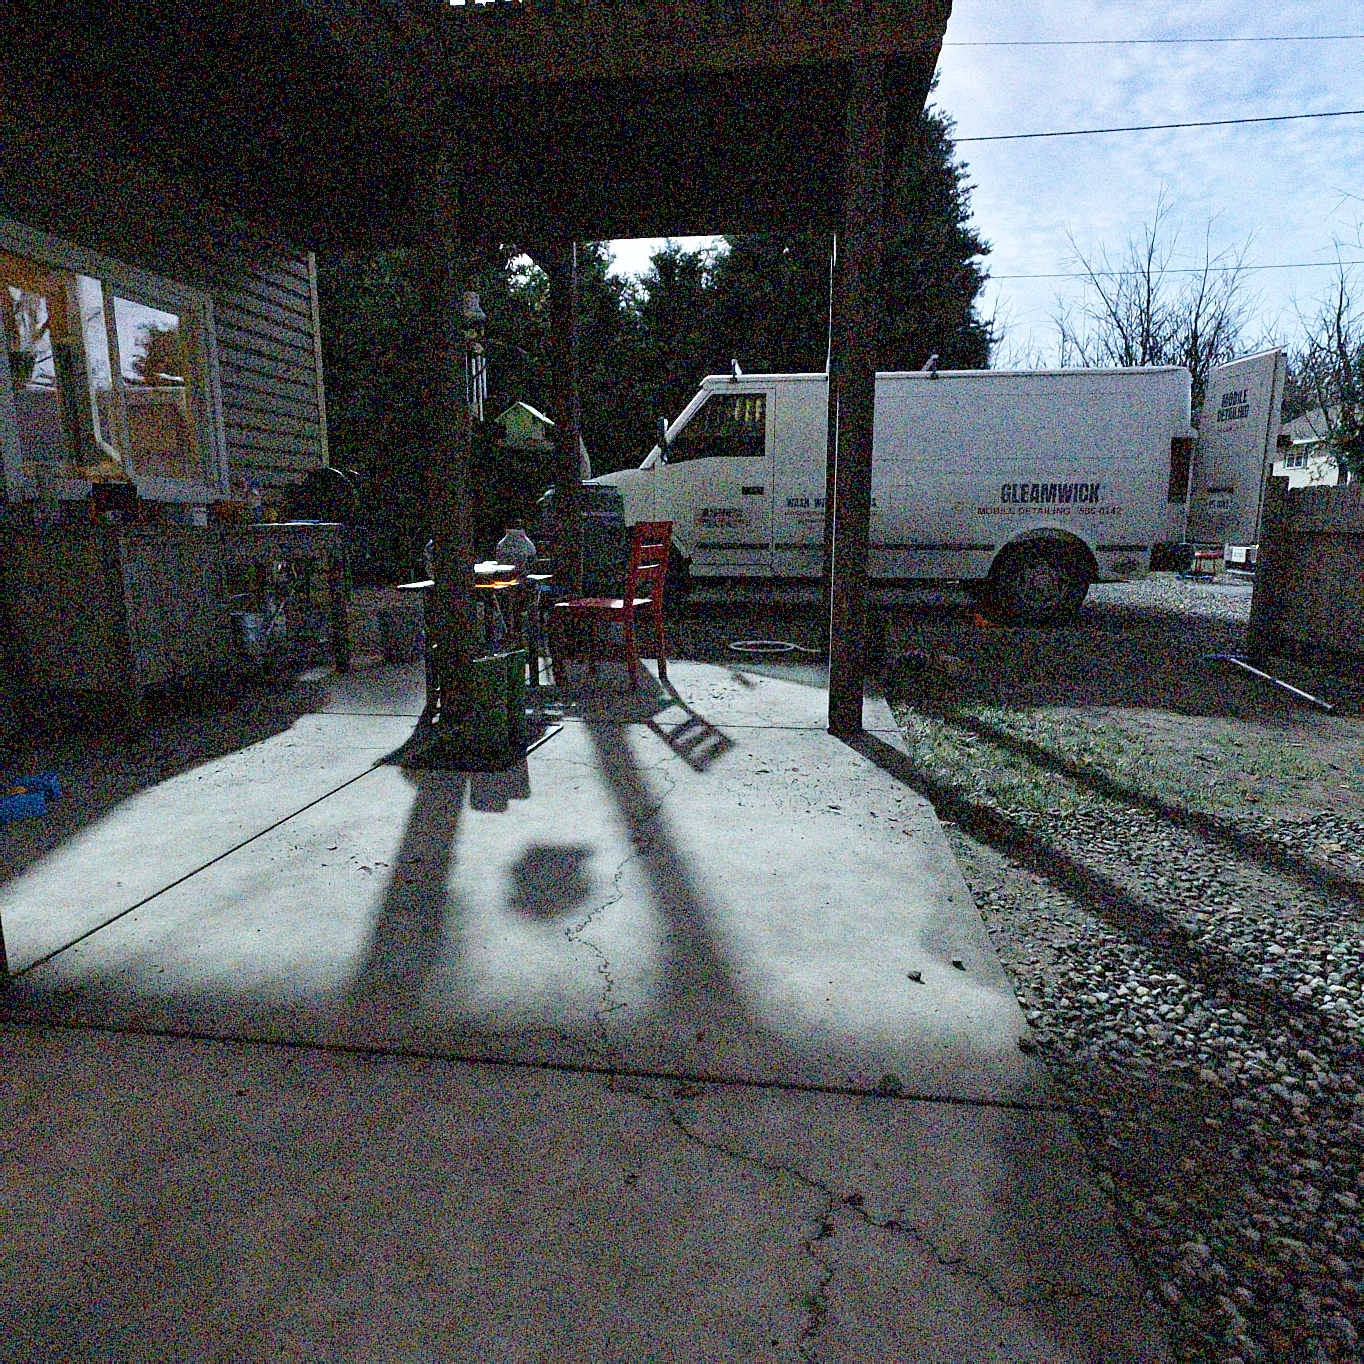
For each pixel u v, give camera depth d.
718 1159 1.248
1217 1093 1.405
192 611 3.846
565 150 4.201
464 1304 1.018
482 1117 1.335
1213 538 6.823
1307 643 5.040
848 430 3.493
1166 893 2.150
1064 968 1.788
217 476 4.888
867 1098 1.380
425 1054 1.499
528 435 4.070
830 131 4.033
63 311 5.841
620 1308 1.013
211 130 4.007
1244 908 2.063
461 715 3.929
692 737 3.646
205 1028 1.568
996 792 2.962
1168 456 6.952
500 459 12.128
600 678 4.983
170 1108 1.355
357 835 2.520
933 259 10.757
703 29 3.329
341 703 4.308
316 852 2.392
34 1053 1.494
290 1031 1.559
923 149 11.096
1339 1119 1.355
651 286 11.873
